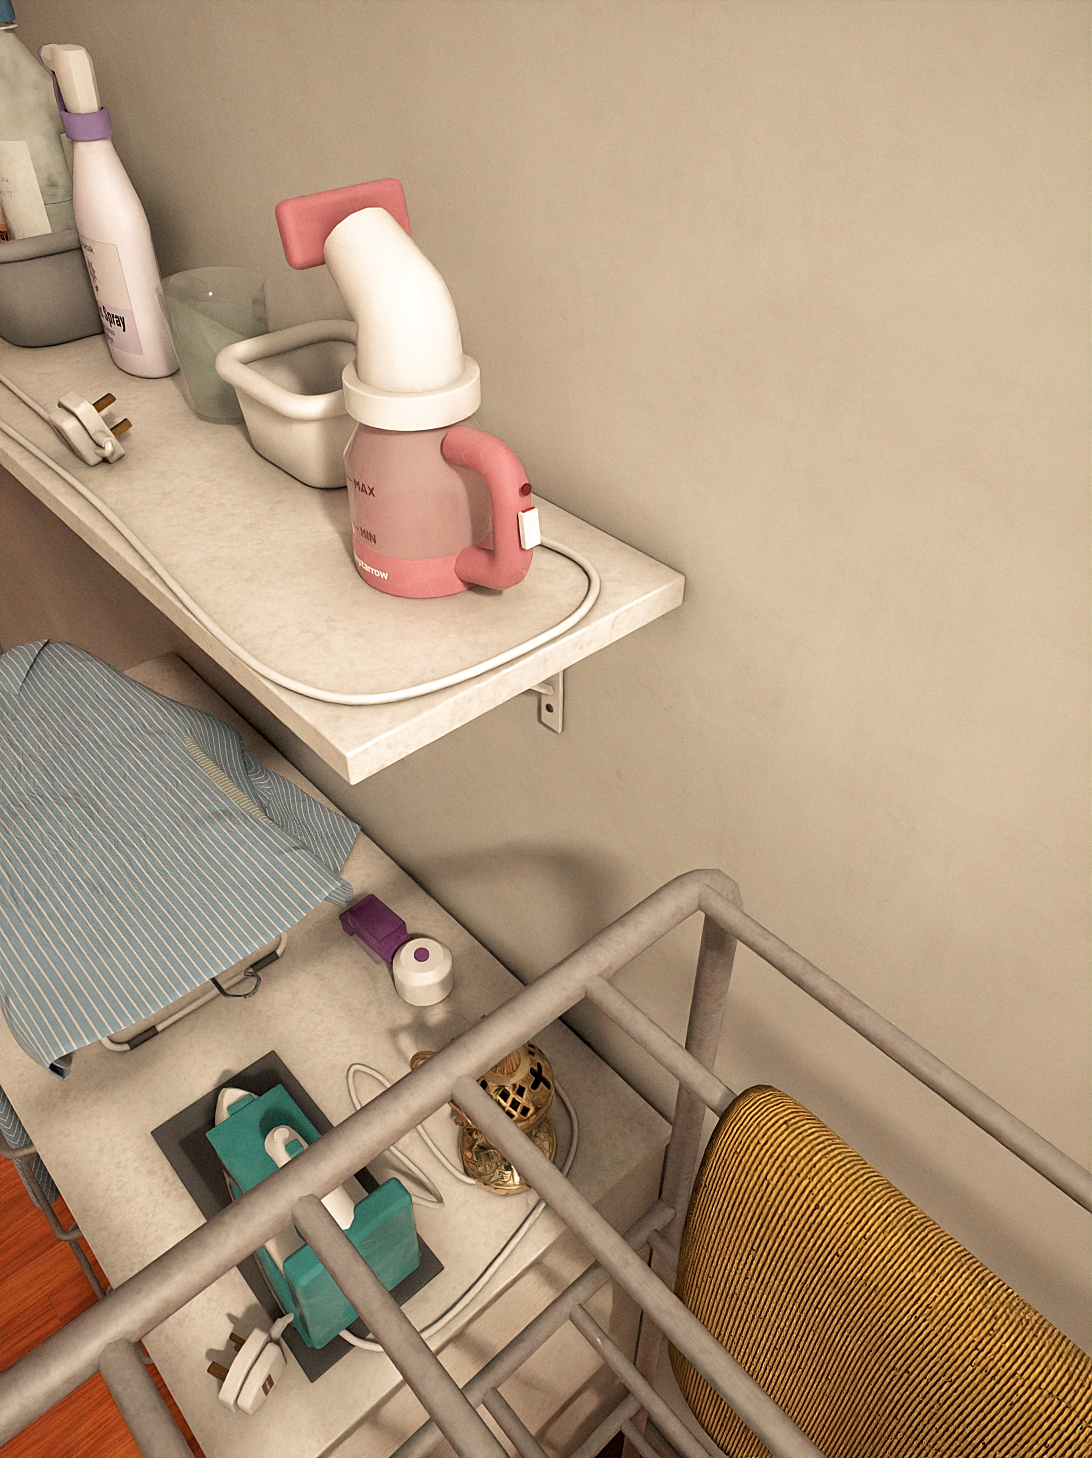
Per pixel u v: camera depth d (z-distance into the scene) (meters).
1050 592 0.474
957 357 0.459
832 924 0.693
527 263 0.637
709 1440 1.318
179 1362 0.844
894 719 0.576
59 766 1.202
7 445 0.789
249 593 0.636
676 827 0.780
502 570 0.585
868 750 0.601
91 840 1.115
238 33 0.759
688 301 0.557
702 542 0.628
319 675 0.575
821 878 0.681
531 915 1.038
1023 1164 0.655
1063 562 0.463
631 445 0.638
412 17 0.619
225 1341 0.855
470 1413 0.391
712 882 0.589
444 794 1.068
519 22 0.561
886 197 0.452
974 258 0.435
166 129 0.901
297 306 0.865
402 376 0.557
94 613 1.856
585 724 0.813
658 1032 0.512
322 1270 0.771
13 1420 0.390
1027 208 0.411
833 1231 0.440
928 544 0.511
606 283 0.596
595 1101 1.014
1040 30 0.382
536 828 0.949
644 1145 0.981
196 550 0.674
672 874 0.813
